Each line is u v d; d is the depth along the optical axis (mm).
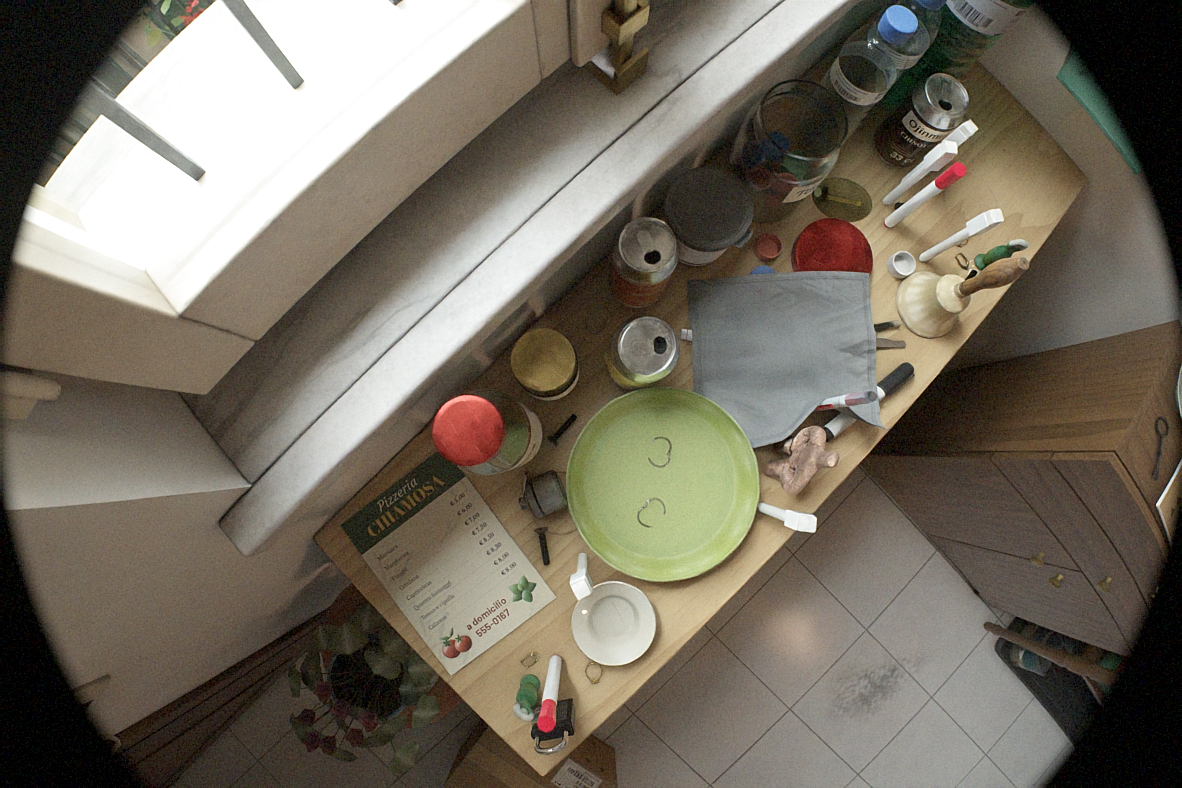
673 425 576
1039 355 910
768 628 1354
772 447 579
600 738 1326
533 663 554
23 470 186
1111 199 603
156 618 379
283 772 1308
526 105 371
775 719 1331
